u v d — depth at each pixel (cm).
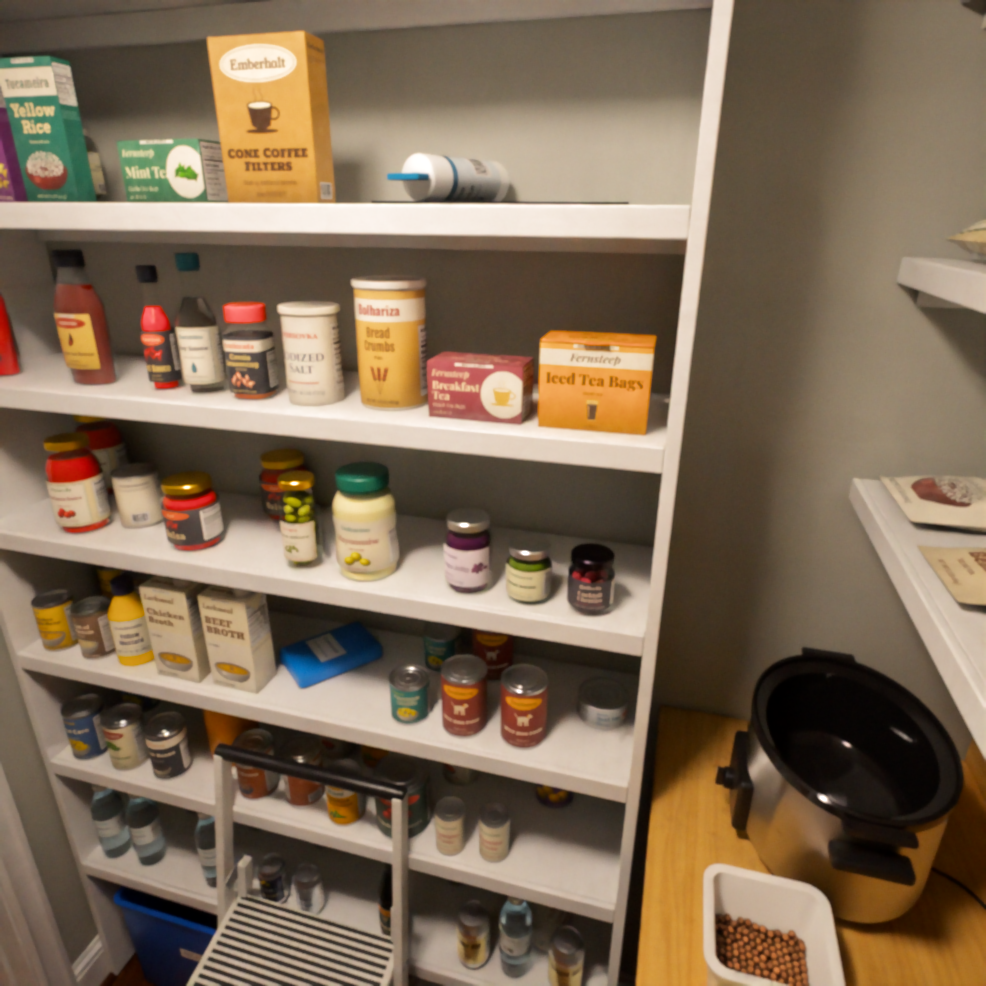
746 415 104.9
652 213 72.8
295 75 82.4
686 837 100.7
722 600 117.3
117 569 143.6
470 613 98.6
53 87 90.9
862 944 86.1
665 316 102.9
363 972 123.8
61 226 93.8
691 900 91.4
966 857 97.8
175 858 154.9
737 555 113.5
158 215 89.1
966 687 58.9
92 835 155.9
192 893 146.9
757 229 95.3
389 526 103.6
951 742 90.9
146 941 159.7
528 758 107.5
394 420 92.0
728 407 105.2
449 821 118.5
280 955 126.8
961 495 87.3
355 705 118.8
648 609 90.4
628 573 108.1
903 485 94.6
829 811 81.7
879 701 103.3
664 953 84.8
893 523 88.3
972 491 87.9
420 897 146.5
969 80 83.1
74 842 151.2
